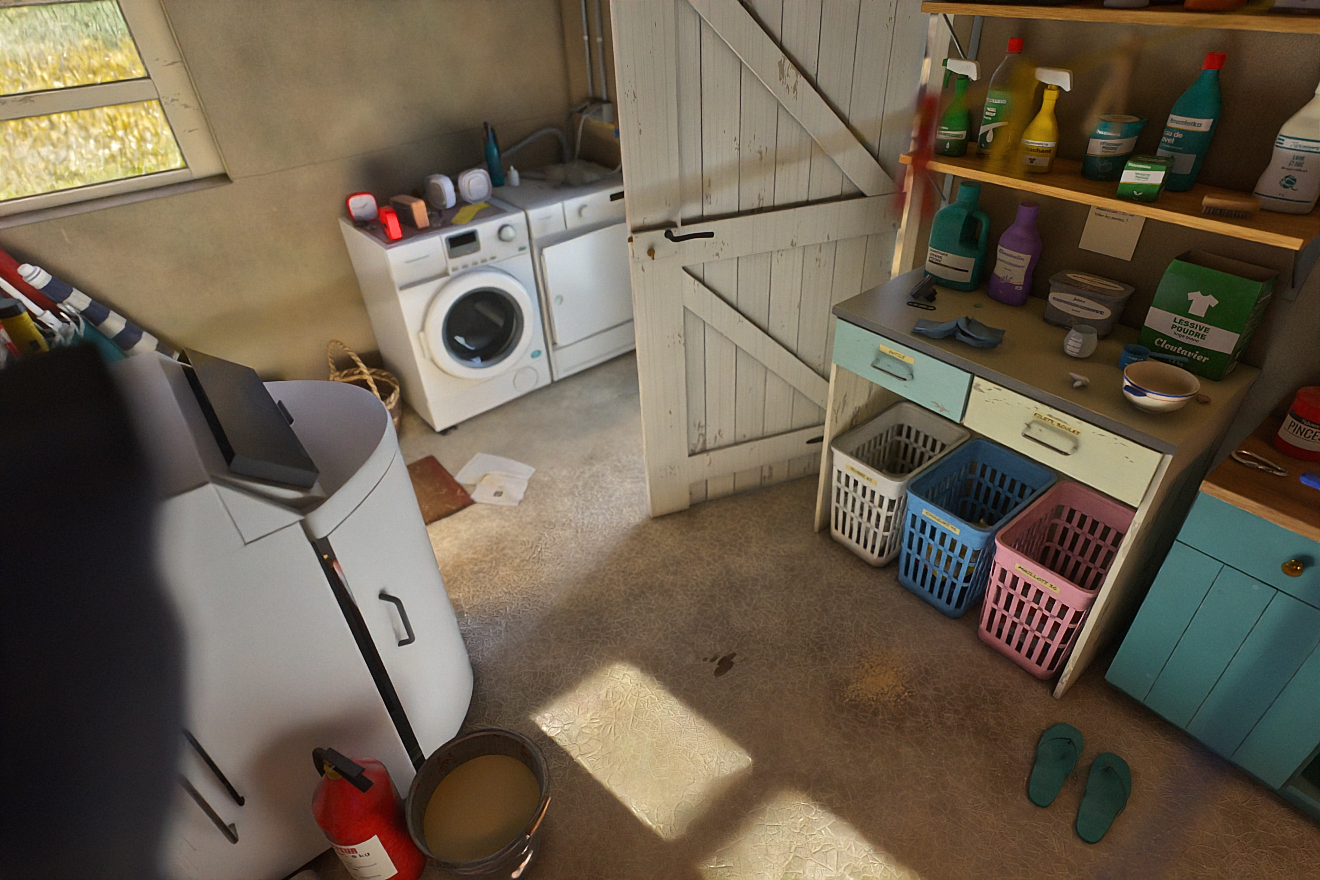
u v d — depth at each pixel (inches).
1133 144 62.74
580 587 92.96
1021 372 66.09
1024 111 18.96
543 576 94.83
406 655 63.35
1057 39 67.43
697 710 77.66
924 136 16.90
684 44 70.06
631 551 97.94
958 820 67.08
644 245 78.66
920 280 83.64
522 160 135.53
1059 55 67.83
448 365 116.44
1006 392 66.28
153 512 9.90
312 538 51.03
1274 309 62.39
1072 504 82.70
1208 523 60.54
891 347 74.96
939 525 80.66
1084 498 81.27
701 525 101.58
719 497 106.38
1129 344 65.52
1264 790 68.12
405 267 106.45
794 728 75.44
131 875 12.37
